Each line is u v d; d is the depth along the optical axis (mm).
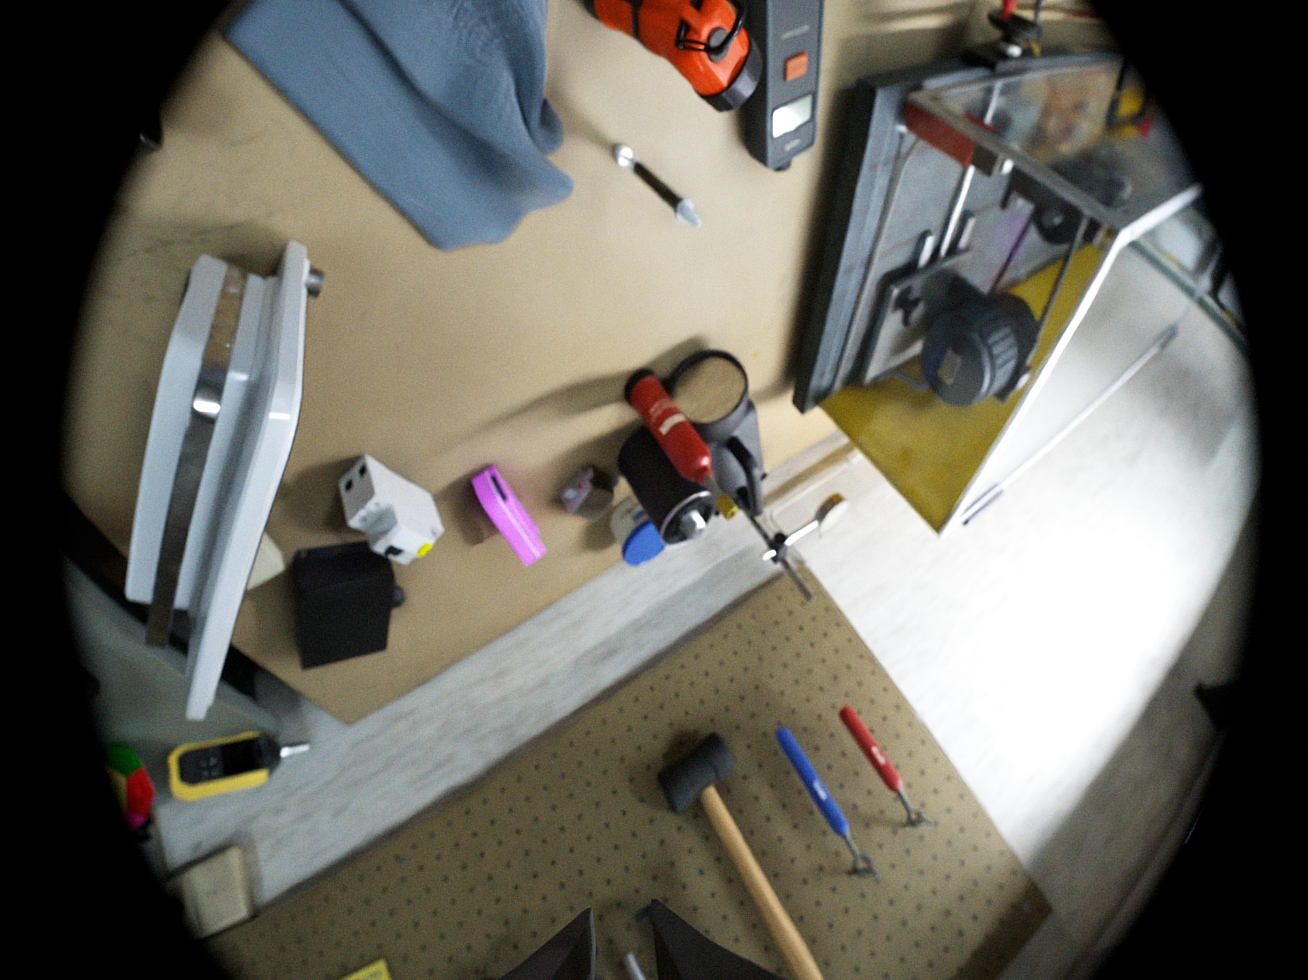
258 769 642
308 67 269
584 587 845
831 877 608
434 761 710
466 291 426
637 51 376
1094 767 675
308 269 324
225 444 268
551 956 111
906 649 780
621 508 737
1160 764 664
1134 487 923
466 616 710
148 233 271
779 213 561
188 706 286
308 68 270
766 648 760
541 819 650
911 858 614
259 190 299
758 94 431
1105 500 909
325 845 650
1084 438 987
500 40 314
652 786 669
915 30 493
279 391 224
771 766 678
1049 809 652
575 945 118
